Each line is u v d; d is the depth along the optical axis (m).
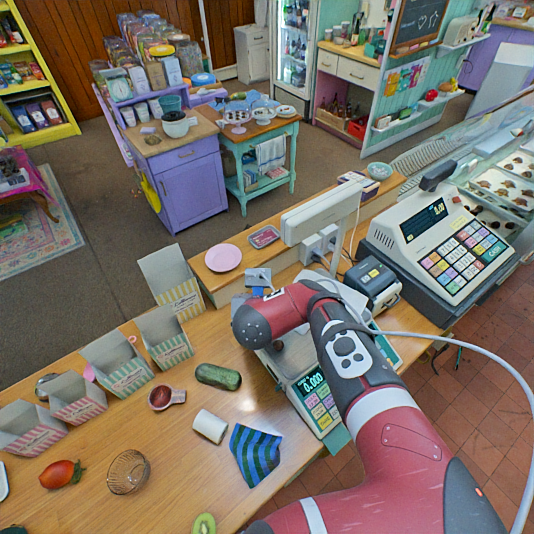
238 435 0.790
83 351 0.742
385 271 0.994
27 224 2.708
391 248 1.031
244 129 2.219
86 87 3.841
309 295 0.557
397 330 1.001
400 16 2.388
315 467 1.519
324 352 0.443
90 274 2.336
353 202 0.768
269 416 0.838
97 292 2.226
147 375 0.877
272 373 0.865
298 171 3.197
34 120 3.550
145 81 2.098
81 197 2.961
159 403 0.853
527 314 2.067
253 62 4.521
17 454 0.788
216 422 0.785
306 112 3.725
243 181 2.608
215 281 0.975
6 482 0.736
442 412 1.676
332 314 0.484
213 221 2.709
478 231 1.071
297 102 3.772
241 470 0.735
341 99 3.882
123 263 2.404
